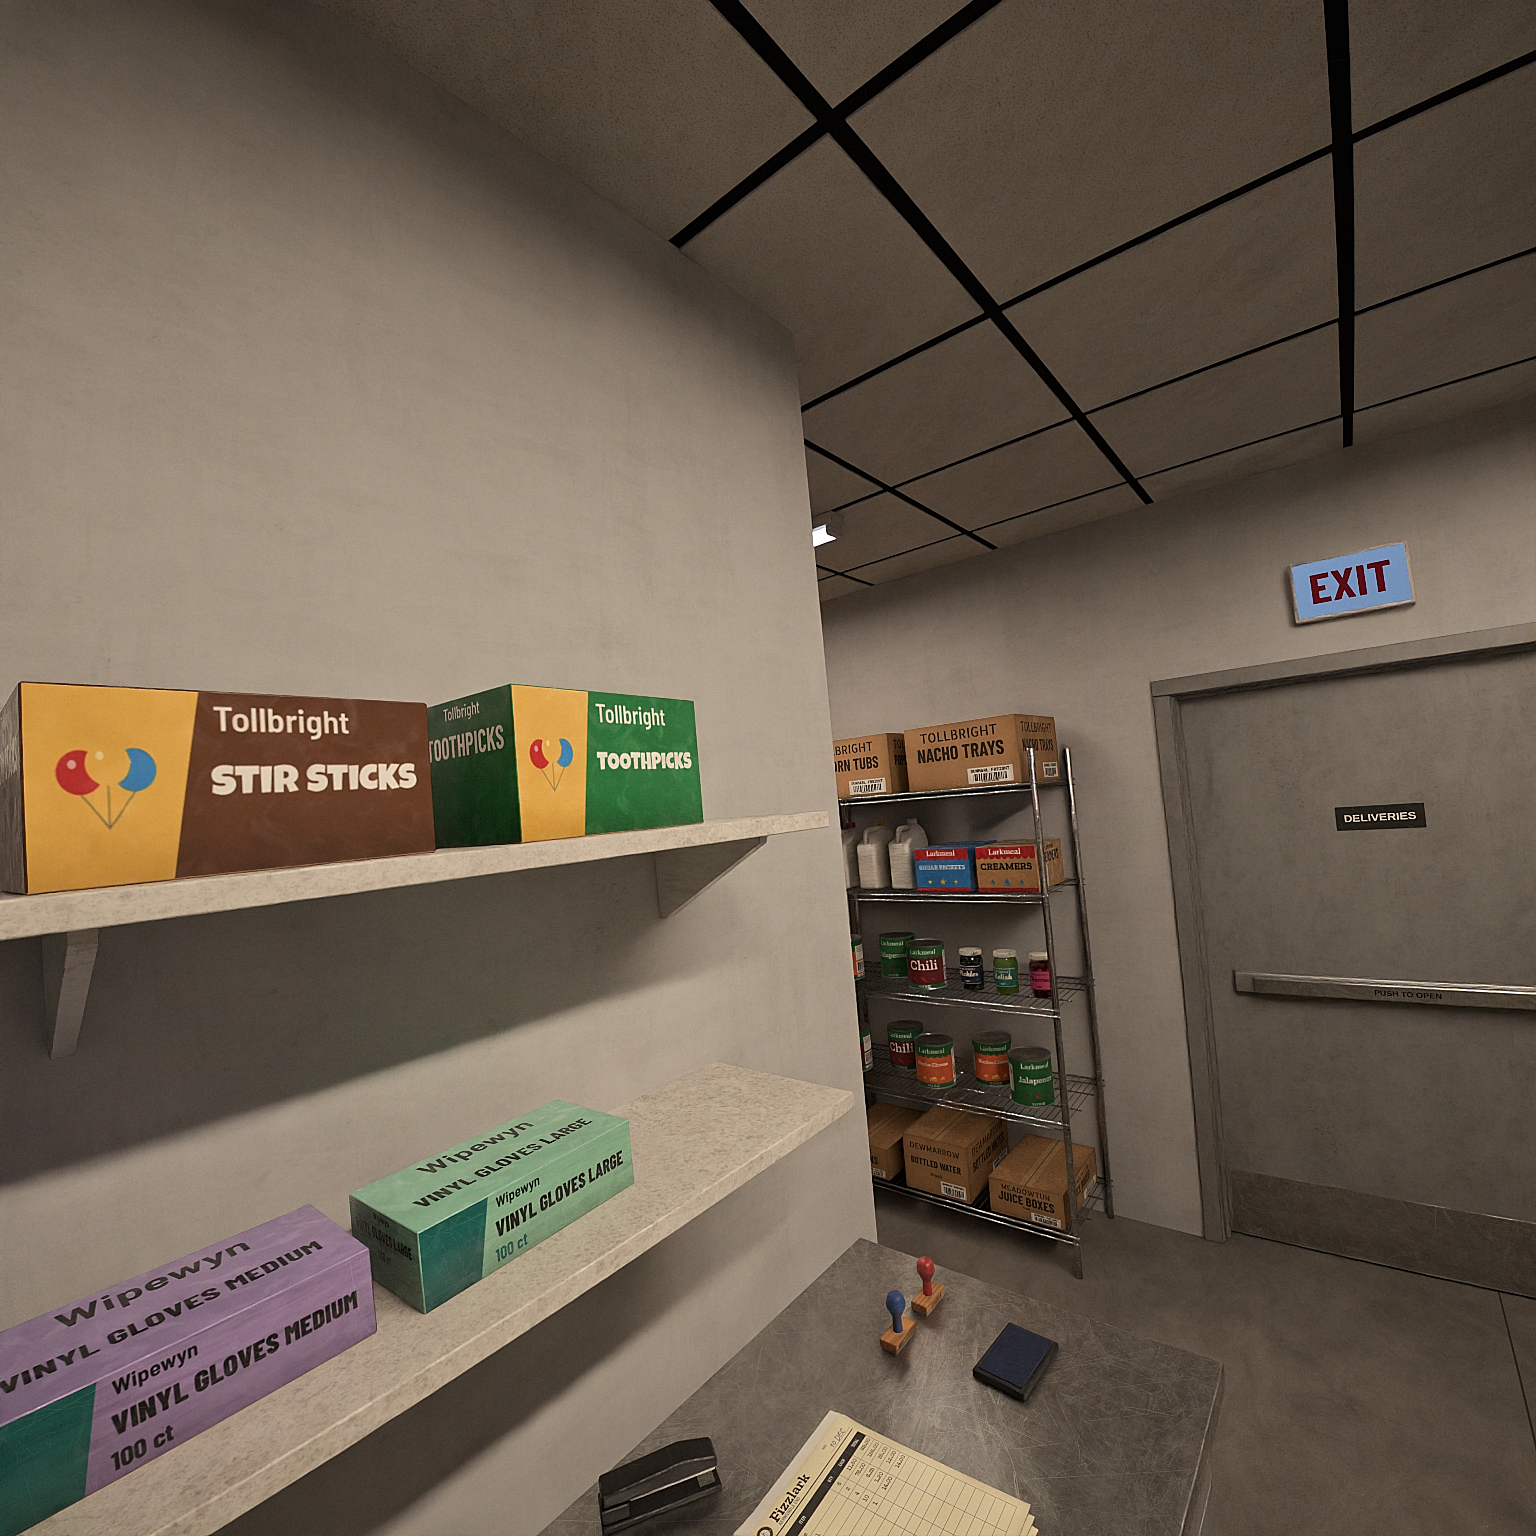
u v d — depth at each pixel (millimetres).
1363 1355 1950
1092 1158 2754
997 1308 1138
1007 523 2744
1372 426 2126
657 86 945
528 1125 770
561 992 928
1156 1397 931
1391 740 2277
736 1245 1119
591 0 827
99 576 609
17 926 374
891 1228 2844
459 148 926
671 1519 825
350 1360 522
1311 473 2338
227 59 715
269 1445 445
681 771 846
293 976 696
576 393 1043
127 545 626
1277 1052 2490
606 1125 755
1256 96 1012
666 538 1157
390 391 828
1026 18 887
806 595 1446
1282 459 2330
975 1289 1189
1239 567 2482
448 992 814
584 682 1005
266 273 733
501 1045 857
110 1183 573
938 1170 2790
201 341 683
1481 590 2072
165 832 463
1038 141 1077
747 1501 842
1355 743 2339
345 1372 510
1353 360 1762
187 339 674
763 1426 951
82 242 613
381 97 846
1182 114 1040
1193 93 1005
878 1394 989
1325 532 2319
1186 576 2590
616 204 1137
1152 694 2661
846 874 3180
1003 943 3061
